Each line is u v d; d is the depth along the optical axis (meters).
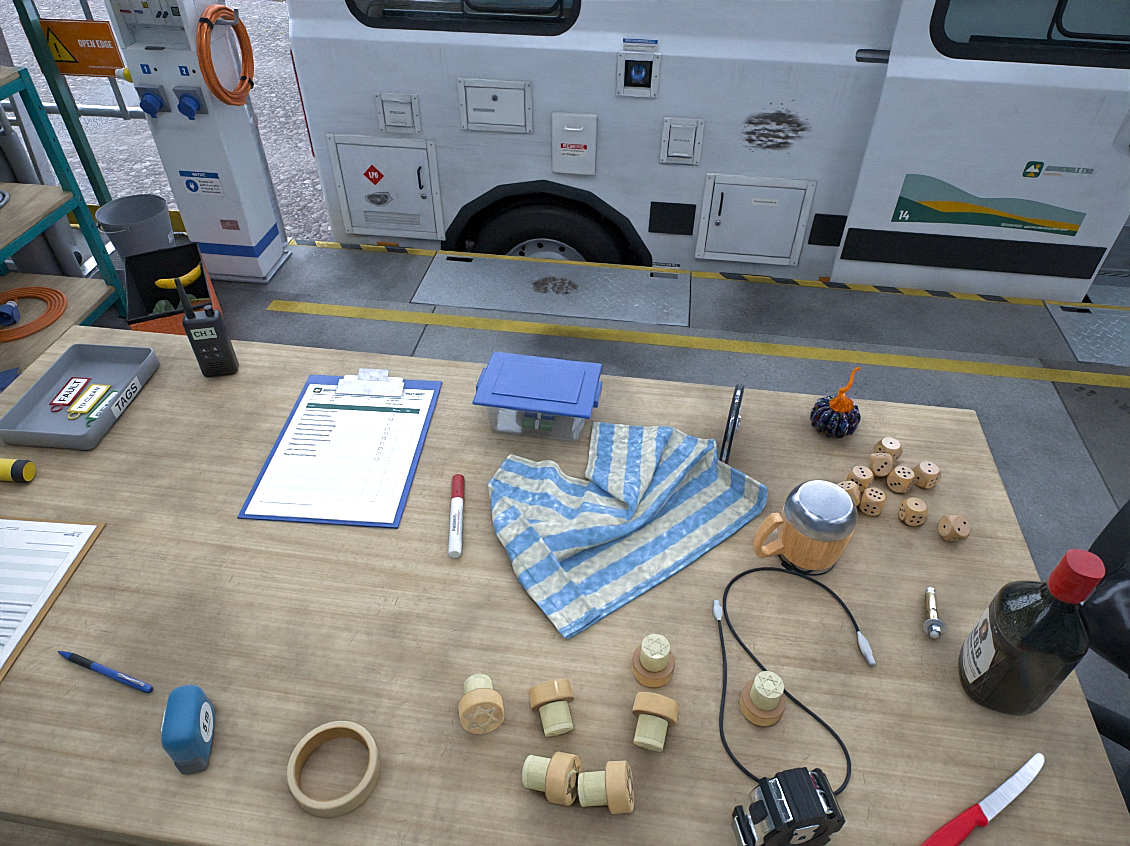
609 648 0.907
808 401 1.246
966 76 2.468
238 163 2.721
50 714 0.840
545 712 0.814
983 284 2.943
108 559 0.999
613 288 2.970
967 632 0.926
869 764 0.806
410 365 1.310
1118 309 2.888
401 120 2.925
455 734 0.828
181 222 3.232
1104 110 2.468
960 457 1.152
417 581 0.977
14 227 2.286
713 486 1.099
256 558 1.002
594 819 0.764
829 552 0.945
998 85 2.466
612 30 2.645
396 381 1.262
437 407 1.229
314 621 0.932
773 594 0.966
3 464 1.082
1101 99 2.447
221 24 2.444
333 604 0.951
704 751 0.816
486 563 0.999
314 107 2.951
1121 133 2.528
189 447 1.157
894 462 1.143
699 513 1.061
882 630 0.927
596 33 2.656
